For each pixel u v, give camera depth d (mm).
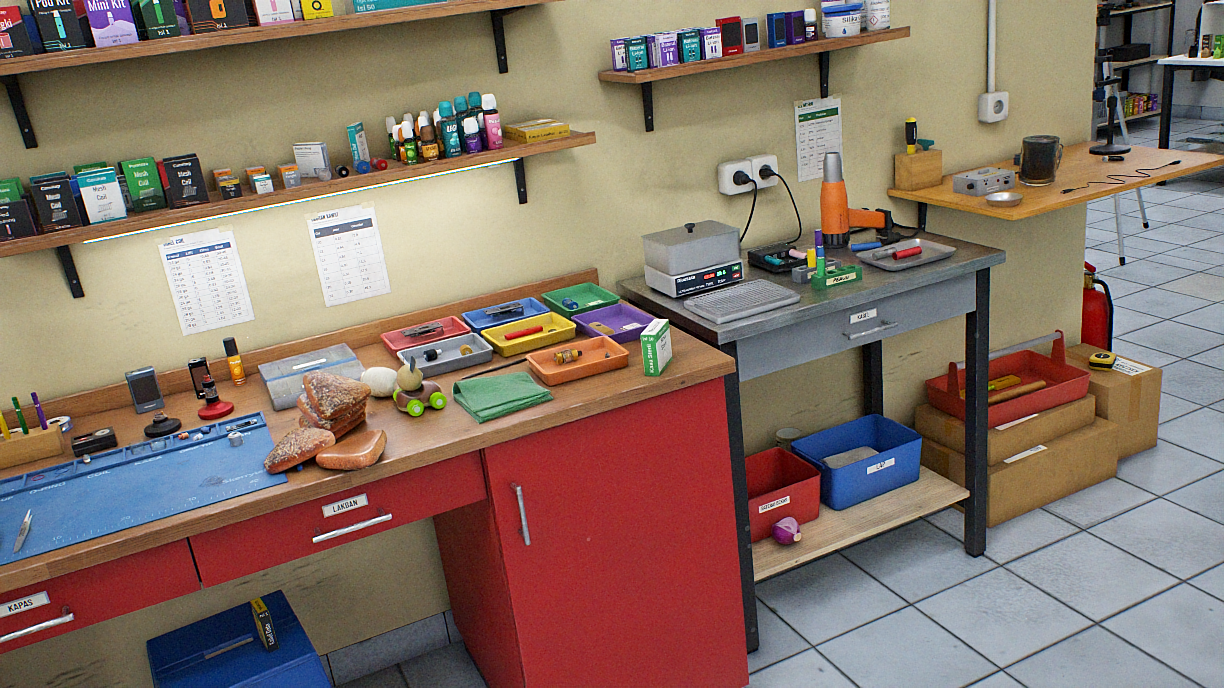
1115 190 2544
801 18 2428
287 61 2064
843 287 2269
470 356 2059
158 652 1944
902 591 2588
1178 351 3772
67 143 1936
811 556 2451
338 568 2416
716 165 2561
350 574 2433
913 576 2643
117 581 1589
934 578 2624
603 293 2372
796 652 2412
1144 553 2618
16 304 1973
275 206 2131
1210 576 2497
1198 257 4739
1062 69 2974
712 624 2122
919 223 2891
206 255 2097
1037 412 2873
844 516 2584
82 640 2203
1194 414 3295
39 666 2179
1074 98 3026
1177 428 3221
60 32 1741
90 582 1572
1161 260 4761
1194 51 5697
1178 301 4246
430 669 2516
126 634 2241
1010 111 2932
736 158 2581
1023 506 2848
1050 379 3057
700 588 2081
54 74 1897
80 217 1858
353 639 2484
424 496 1778
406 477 1753
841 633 2459
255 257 2141
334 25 1897
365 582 2456
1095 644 2315
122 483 1728
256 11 1864
